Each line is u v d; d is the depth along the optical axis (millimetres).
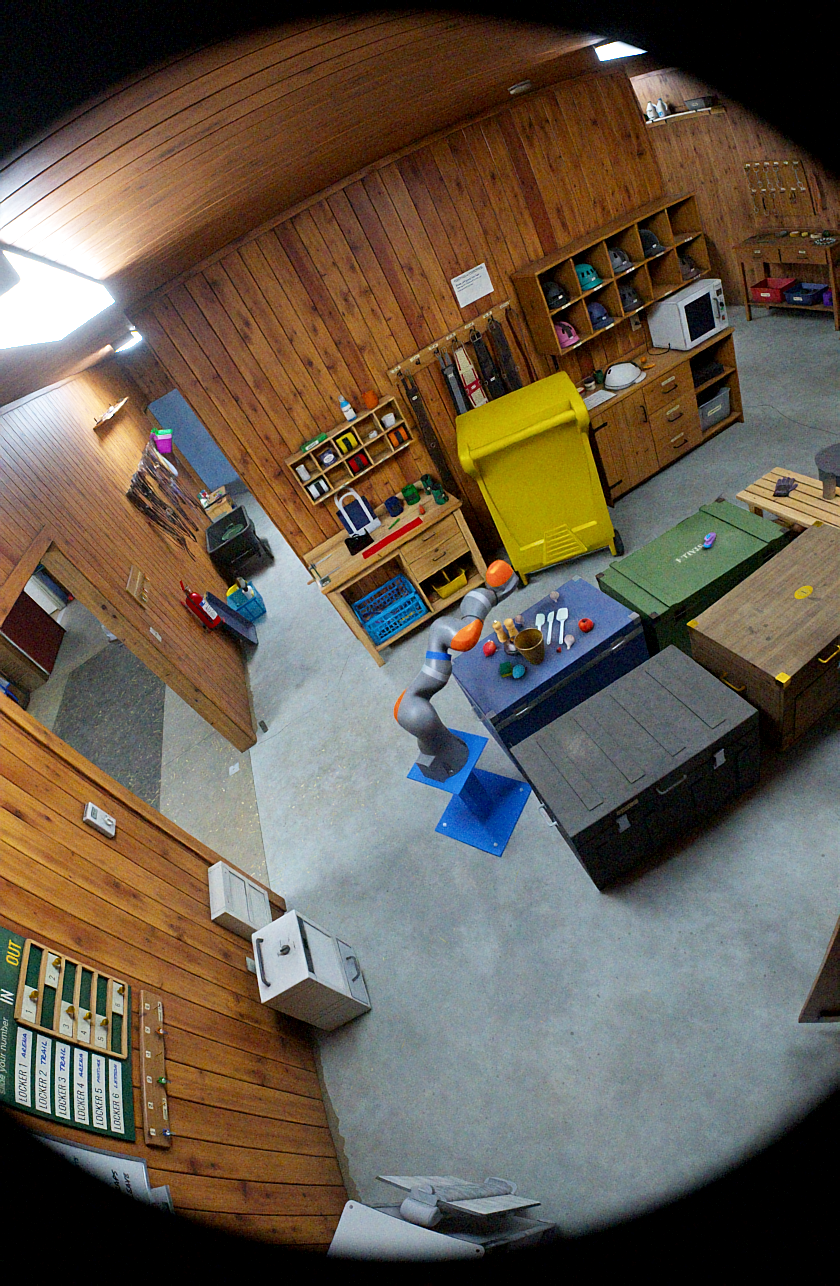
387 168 3125
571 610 2941
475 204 3391
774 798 2363
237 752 4425
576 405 3152
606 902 2401
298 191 2577
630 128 3391
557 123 3255
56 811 1961
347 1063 2369
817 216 4527
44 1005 1391
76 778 2183
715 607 2480
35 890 1647
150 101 623
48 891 1695
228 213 2030
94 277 1623
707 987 1978
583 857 2200
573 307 3764
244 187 1697
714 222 5745
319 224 3175
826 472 3041
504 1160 1840
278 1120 1942
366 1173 1985
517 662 2849
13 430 3464
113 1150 1242
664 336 4096
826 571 2317
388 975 2603
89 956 1681
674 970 2079
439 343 3767
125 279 2051
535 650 2667
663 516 4102
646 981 2098
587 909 2417
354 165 2751
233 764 4338
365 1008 2481
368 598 4479
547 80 2757
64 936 1639
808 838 2175
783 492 3028
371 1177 1965
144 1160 1291
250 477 3816
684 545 3037
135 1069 1537
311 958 2299
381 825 3275
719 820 2418
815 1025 1699
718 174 5230
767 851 2224
